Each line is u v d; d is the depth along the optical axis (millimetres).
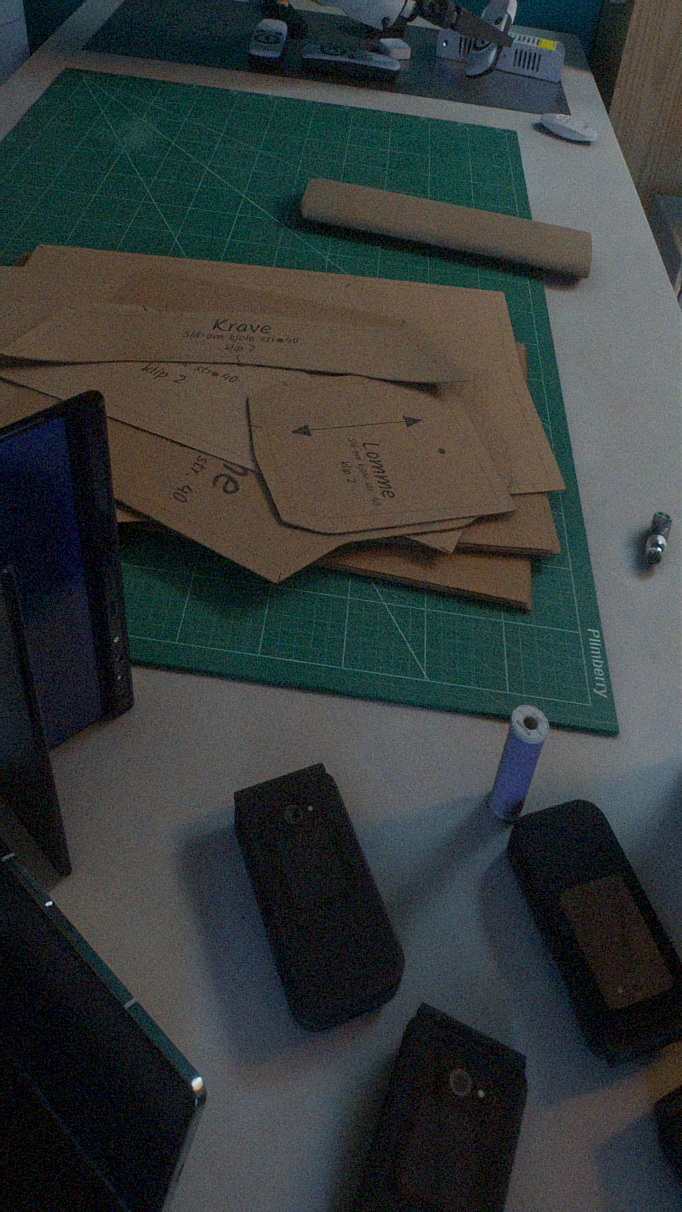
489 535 569
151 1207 312
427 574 549
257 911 407
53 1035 333
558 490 604
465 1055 355
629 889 410
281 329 694
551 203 961
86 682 444
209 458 586
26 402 608
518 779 429
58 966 327
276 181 924
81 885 407
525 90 1203
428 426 629
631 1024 369
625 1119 363
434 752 473
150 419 606
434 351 680
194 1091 294
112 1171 322
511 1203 339
